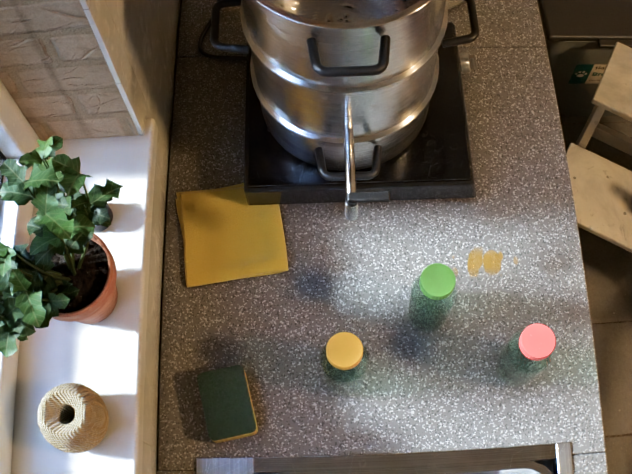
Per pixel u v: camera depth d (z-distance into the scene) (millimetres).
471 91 1297
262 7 878
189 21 1365
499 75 1308
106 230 1044
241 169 1251
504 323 1147
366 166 1157
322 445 1086
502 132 1267
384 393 1112
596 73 2076
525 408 1098
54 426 875
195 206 1221
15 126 996
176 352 1141
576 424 1086
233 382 1091
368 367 1127
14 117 993
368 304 1163
